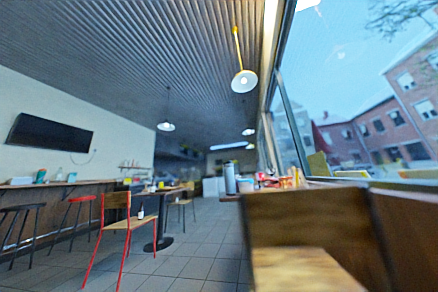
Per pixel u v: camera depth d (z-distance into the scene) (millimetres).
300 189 361
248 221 373
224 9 1497
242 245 1540
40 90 2216
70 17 1450
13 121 1908
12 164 1845
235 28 1682
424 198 355
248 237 357
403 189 455
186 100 3133
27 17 1405
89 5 1369
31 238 1792
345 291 403
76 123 2620
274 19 1267
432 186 380
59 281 1223
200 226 2289
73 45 1717
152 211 3628
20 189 1876
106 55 1887
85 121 2774
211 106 3502
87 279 1213
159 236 1778
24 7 1338
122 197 1278
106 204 1305
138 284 1092
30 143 1977
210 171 9963
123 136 3576
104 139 3087
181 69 2267
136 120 3869
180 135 5515
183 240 1816
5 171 1784
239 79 1486
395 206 430
